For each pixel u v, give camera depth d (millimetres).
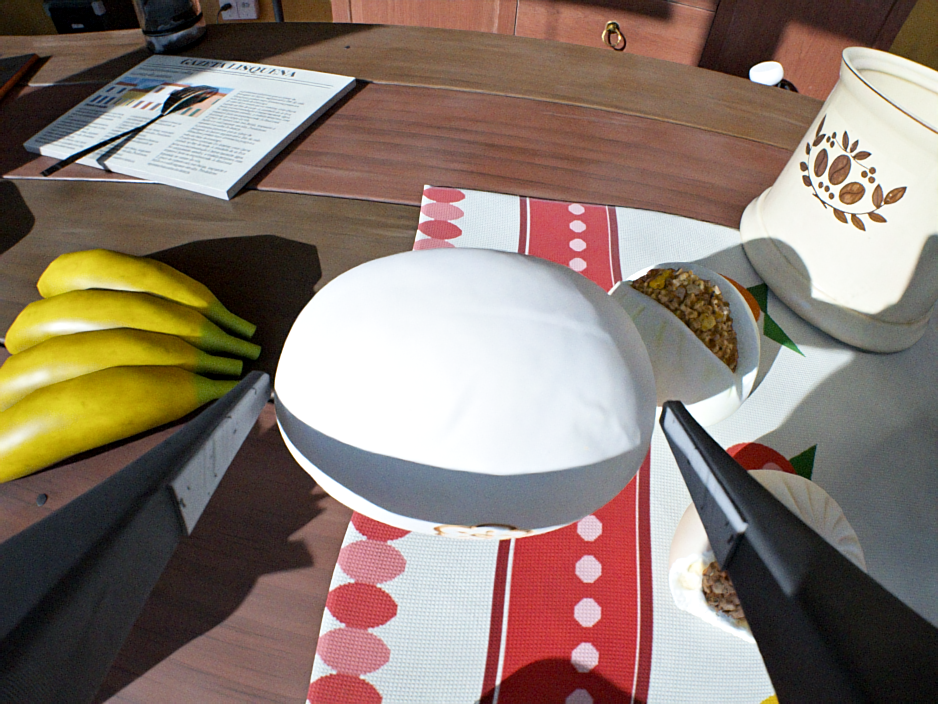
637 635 209
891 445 271
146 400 222
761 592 74
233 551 220
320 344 101
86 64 527
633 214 378
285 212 358
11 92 489
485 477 99
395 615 209
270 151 391
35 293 302
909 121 221
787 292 328
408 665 197
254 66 485
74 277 251
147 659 186
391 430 96
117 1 1597
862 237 275
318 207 363
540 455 99
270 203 364
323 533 230
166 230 343
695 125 476
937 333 332
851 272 291
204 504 92
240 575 214
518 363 94
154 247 332
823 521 191
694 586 210
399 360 94
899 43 1550
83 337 227
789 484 212
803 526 80
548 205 376
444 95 473
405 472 101
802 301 321
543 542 233
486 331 94
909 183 239
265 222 351
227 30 573
